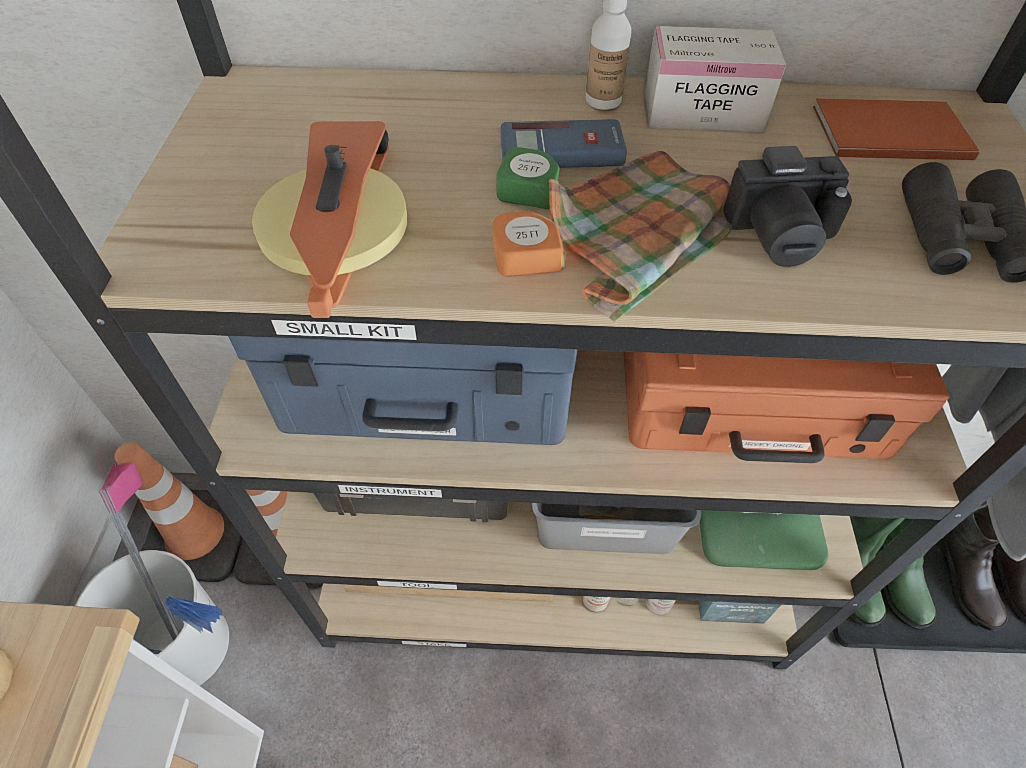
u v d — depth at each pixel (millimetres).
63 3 990
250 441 1087
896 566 1221
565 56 1024
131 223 827
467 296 756
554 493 1060
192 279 769
